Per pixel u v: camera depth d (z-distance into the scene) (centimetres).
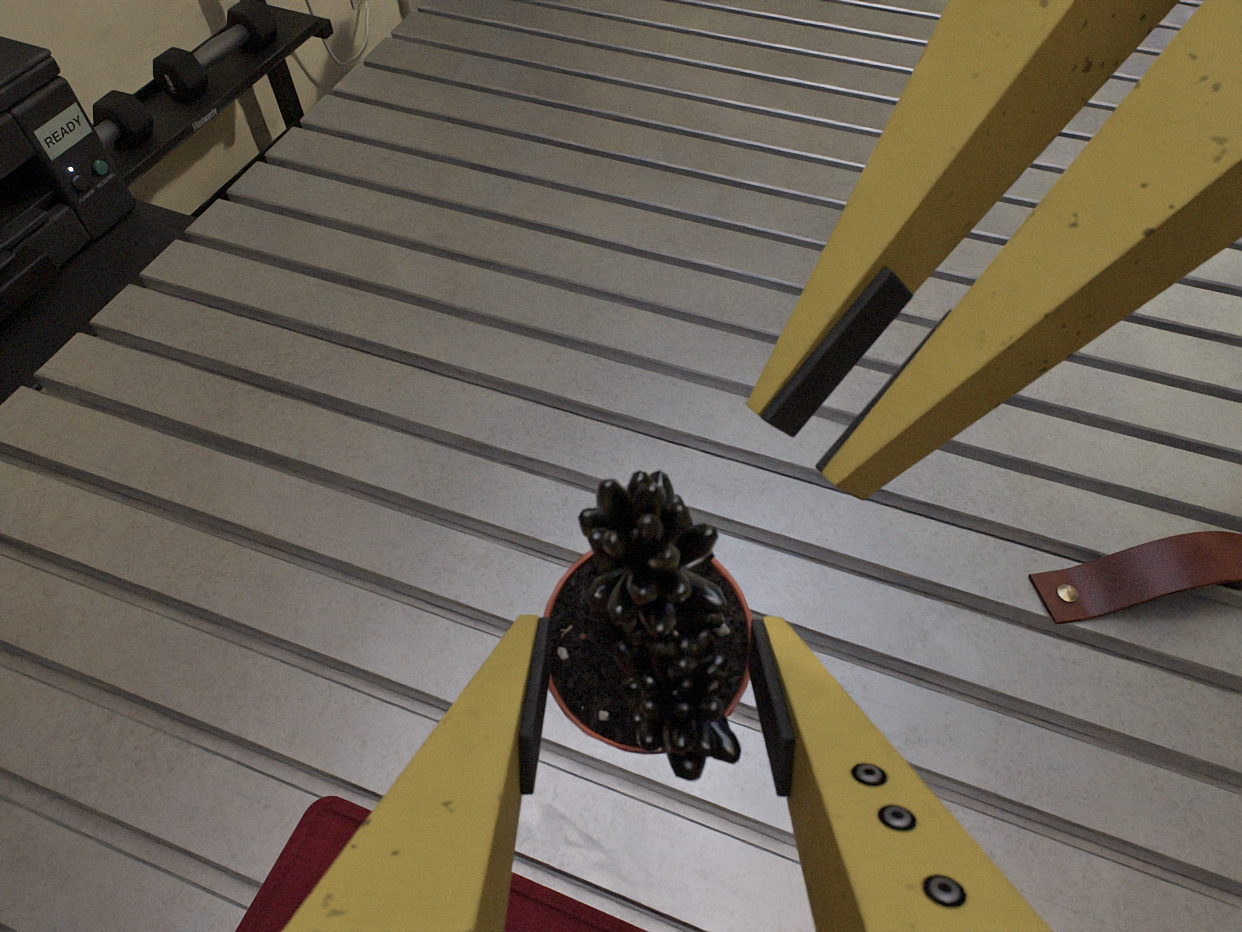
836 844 10.0
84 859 38.0
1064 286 12.2
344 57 188.6
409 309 58.0
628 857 37.9
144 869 37.8
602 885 37.2
